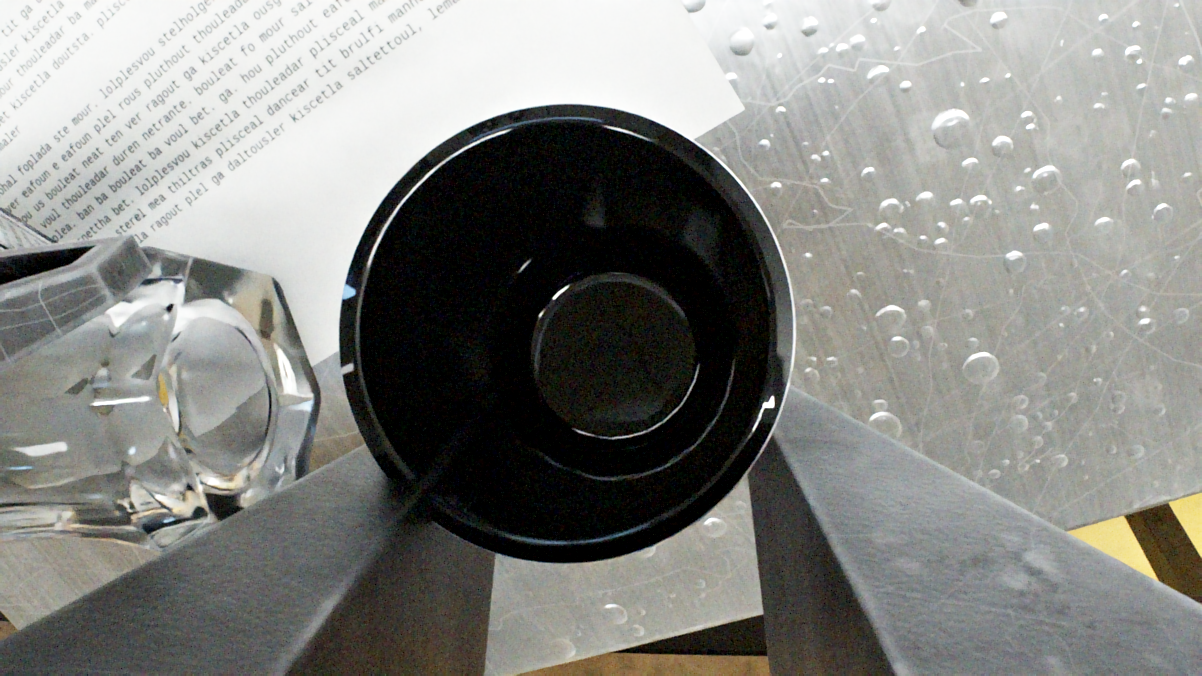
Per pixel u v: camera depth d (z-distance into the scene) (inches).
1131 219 6.85
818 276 7.48
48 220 8.33
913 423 7.99
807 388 7.98
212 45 7.29
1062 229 6.98
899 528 2.78
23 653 2.20
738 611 9.32
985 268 7.23
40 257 4.05
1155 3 6.11
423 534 3.42
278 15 7.10
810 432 3.93
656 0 6.64
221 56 7.33
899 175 6.98
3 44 7.55
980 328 7.47
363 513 3.18
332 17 7.04
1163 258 6.95
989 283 7.28
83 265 3.79
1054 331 7.38
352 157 7.58
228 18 7.16
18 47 7.54
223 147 7.71
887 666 2.03
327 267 8.12
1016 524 2.75
